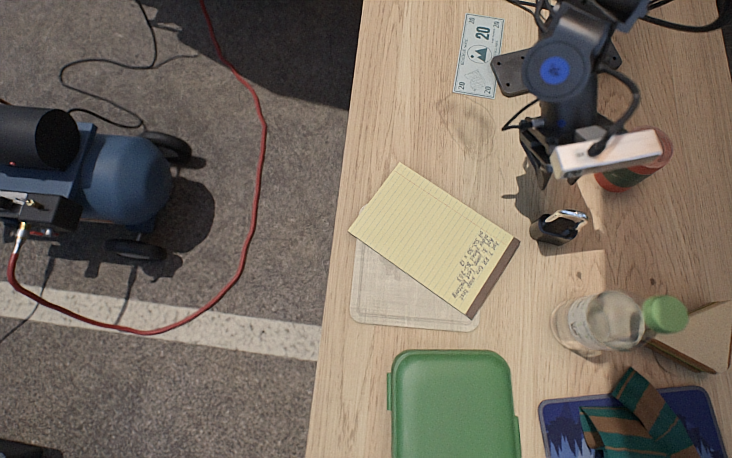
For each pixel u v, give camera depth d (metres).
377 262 0.607
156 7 1.825
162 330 1.392
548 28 0.411
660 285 0.597
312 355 1.379
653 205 0.634
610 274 0.602
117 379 1.359
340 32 1.778
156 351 1.385
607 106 0.687
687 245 0.614
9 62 1.741
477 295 0.584
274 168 1.586
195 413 1.327
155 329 1.397
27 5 1.833
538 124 0.486
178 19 1.804
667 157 0.557
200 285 1.452
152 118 1.656
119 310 1.427
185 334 1.401
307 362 1.372
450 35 0.732
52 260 1.482
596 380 0.559
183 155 1.519
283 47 1.756
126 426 1.317
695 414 0.541
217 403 1.336
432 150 0.664
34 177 1.161
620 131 0.452
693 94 0.693
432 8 0.751
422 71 0.710
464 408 0.482
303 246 1.492
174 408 1.332
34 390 1.351
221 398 1.340
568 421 0.539
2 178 1.161
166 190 1.336
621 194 0.640
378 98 0.694
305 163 1.592
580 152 0.407
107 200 1.194
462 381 0.490
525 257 0.610
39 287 1.453
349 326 0.582
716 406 0.548
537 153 0.488
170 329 1.399
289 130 1.636
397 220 0.618
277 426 1.314
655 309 0.387
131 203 1.225
